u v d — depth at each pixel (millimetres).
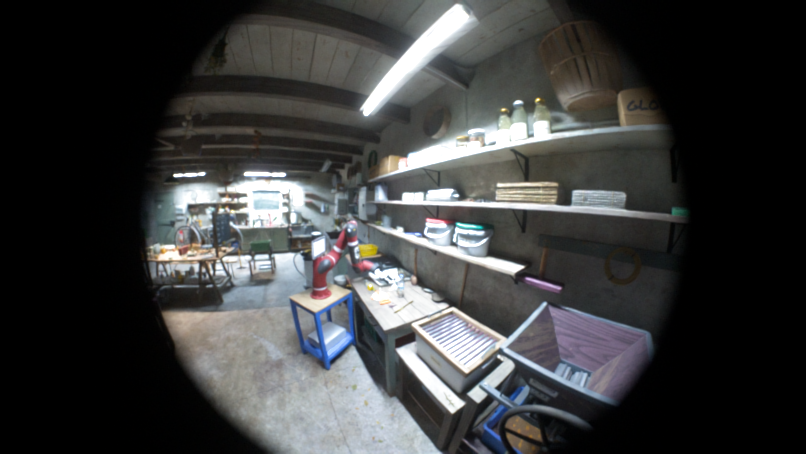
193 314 1354
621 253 505
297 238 4949
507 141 844
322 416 843
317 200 5788
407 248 2012
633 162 451
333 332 1589
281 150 3136
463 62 1083
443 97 1433
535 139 649
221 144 1901
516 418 627
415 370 897
